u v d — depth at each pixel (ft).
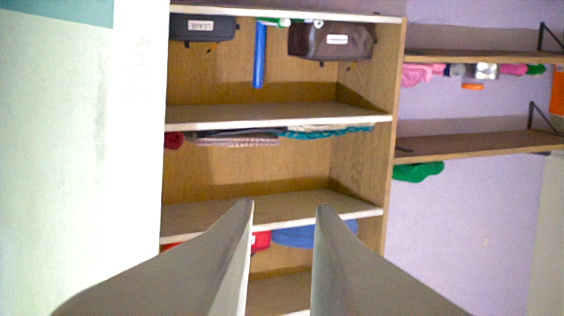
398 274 0.448
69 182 5.540
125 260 5.241
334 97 8.661
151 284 0.407
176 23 6.758
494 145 9.268
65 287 5.702
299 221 7.581
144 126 5.135
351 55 7.834
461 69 8.531
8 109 6.402
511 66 9.299
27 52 6.012
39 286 6.096
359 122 7.777
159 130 5.202
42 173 5.918
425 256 10.014
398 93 7.980
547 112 10.856
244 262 0.534
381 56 8.081
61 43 5.510
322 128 7.658
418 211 9.787
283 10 7.030
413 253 9.879
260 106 7.938
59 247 5.746
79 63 5.300
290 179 8.532
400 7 8.990
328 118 7.543
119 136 5.050
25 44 6.034
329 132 7.612
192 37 6.858
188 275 0.423
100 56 5.048
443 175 9.919
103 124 5.071
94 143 5.190
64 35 5.463
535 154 9.878
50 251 5.883
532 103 10.606
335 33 7.672
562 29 10.700
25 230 6.261
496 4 9.876
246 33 7.875
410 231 9.774
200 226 7.143
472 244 10.487
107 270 5.183
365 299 0.408
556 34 10.648
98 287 0.398
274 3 8.026
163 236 6.789
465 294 10.601
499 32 10.004
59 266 5.766
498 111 10.278
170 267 0.433
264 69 8.076
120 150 5.072
